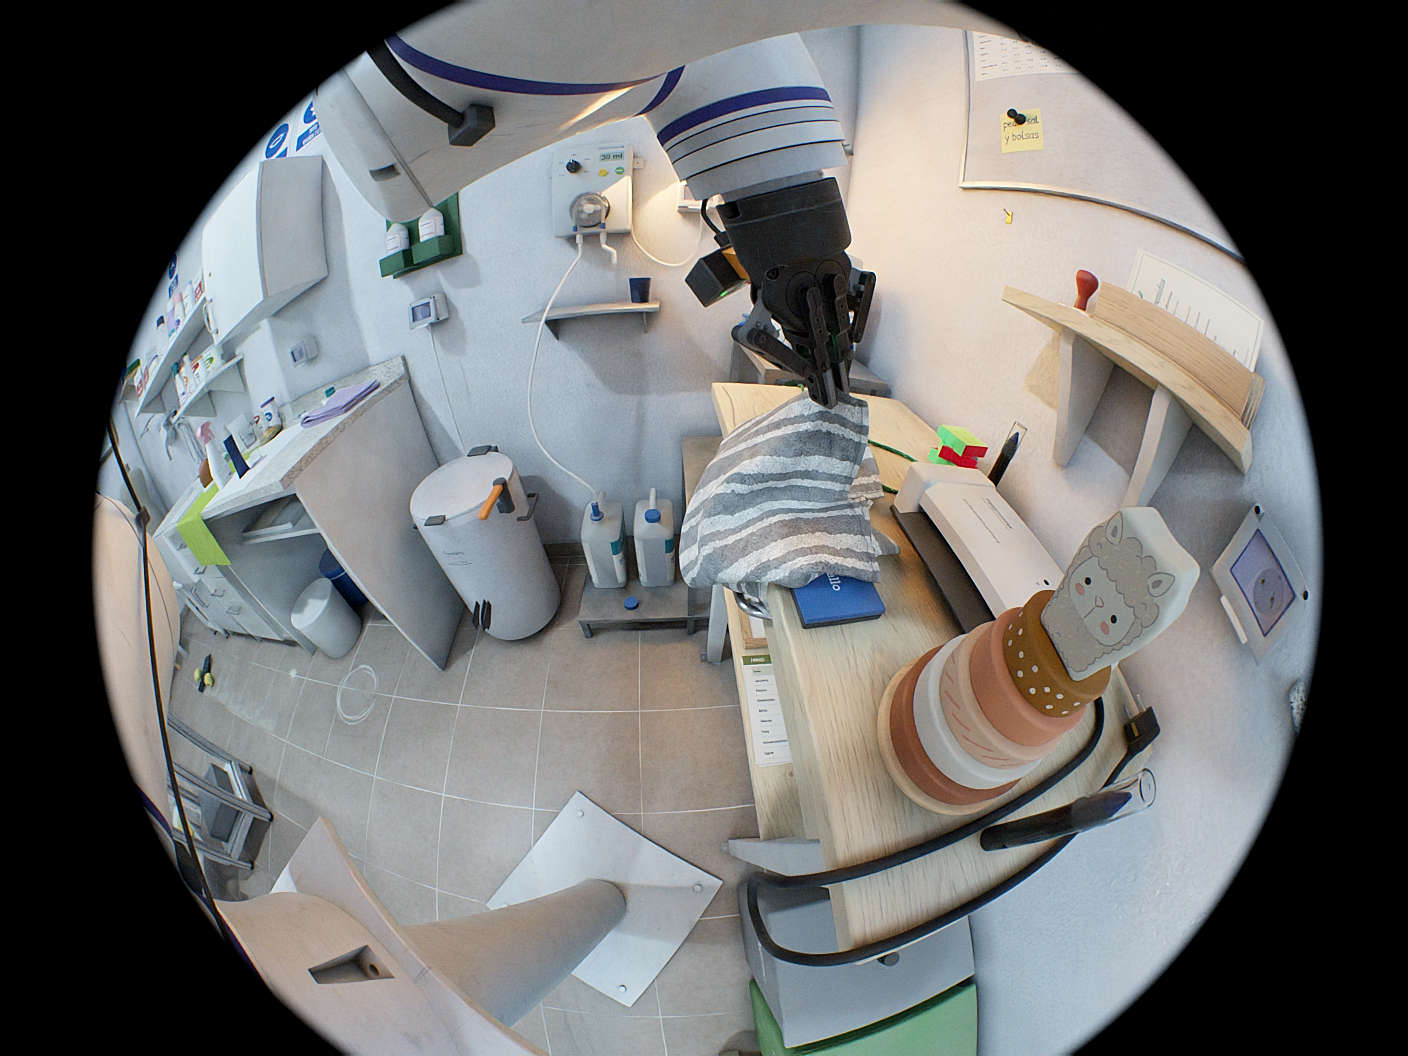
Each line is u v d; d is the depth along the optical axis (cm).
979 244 31.6
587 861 72.1
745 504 31.7
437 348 79.3
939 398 52.4
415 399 89.1
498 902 58.3
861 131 41.7
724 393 55.4
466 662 111.2
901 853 13.7
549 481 122.8
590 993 43.9
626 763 94.5
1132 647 5.7
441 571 112.5
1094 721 17.9
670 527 110.5
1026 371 32.6
